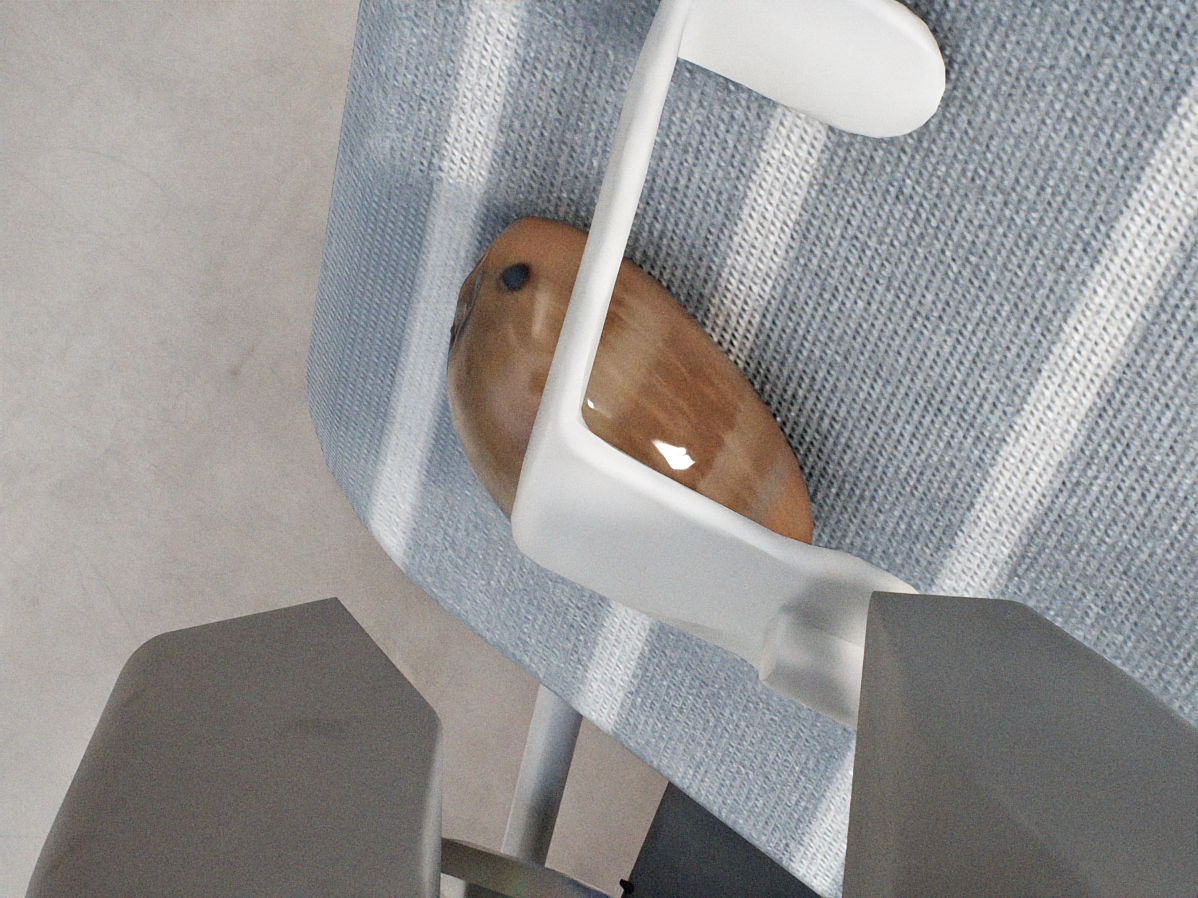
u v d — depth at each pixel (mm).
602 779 577
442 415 326
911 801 177
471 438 279
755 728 333
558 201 288
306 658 183
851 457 288
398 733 171
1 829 544
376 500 347
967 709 178
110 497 580
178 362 598
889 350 274
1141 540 271
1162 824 163
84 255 604
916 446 281
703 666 330
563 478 216
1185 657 279
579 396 214
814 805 337
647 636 333
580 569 225
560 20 269
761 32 244
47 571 570
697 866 384
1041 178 247
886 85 244
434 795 163
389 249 310
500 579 343
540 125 281
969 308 263
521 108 281
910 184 257
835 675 219
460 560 346
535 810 422
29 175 610
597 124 276
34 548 572
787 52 245
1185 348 251
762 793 341
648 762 355
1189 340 250
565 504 218
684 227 279
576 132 279
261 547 583
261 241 616
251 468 591
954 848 172
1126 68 233
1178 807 166
